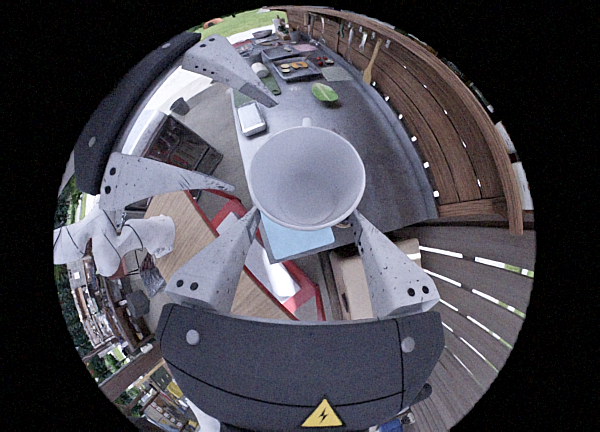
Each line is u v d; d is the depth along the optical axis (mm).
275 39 348
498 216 125
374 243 83
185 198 510
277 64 407
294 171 169
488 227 178
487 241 190
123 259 1198
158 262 555
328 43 278
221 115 1293
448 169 270
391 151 440
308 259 1365
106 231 195
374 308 71
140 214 1260
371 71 285
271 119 469
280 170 152
